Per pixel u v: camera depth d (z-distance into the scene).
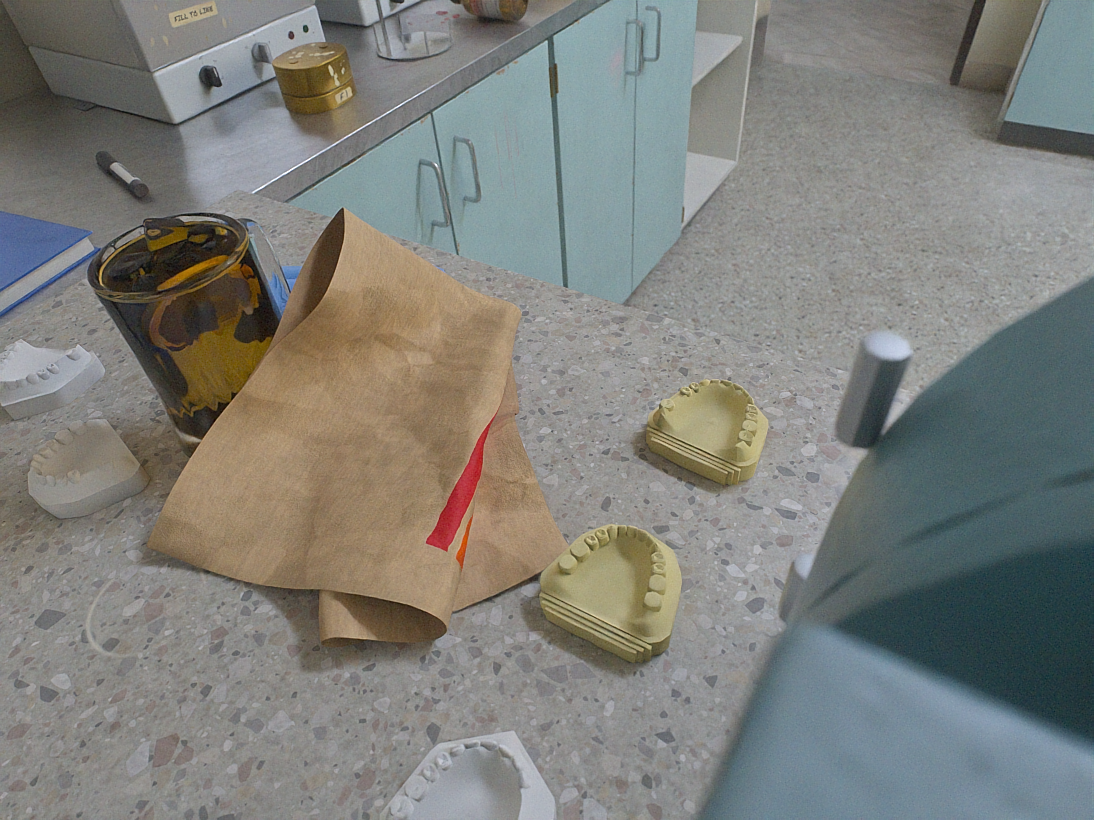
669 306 2.046
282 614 0.406
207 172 0.863
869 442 0.174
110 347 0.595
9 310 0.680
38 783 0.349
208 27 0.963
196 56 0.964
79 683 0.384
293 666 0.383
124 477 0.468
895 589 0.113
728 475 0.442
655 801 0.324
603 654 0.375
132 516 0.464
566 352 0.550
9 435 0.527
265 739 0.356
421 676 0.374
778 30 3.564
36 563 0.443
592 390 0.518
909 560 0.115
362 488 0.441
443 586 0.383
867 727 0.069
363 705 0.365
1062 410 0.108
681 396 0.472
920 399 0.158
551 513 0.442
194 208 0.800
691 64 1.766
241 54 1.016
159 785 0.344
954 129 2.688
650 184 1.797
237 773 0.346
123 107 1.008
